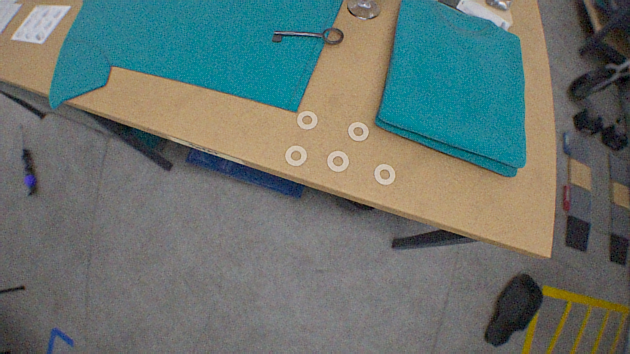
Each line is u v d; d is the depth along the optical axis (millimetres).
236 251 1219
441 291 1171
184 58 489
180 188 1299
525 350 1066
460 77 449
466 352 1082
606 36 1449
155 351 1069
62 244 1195
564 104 1492
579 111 1482
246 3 533
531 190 425
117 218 1248
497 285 1172
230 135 447
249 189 1302
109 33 518
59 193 1277
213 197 1289
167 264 1192
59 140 1373
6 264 1138
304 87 467
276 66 482
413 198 420
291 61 485
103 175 1312
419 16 490
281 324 1129
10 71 505
